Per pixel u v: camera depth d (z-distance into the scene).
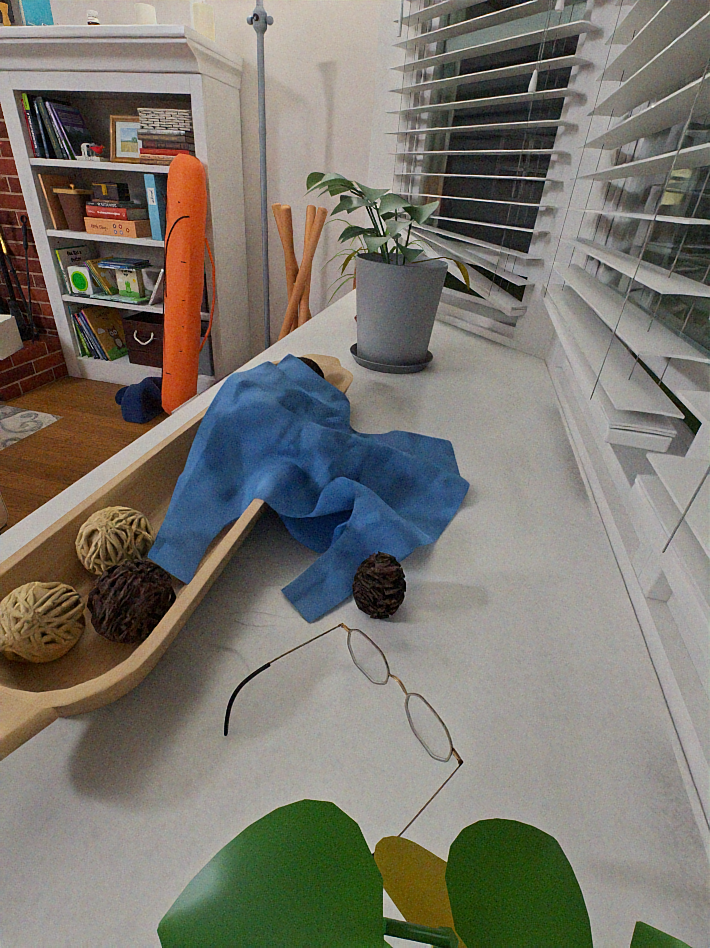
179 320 1.849
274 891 0.079
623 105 0.770
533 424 0.845
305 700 0.363
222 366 2.161
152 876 0.263
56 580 0.406
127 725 0.335
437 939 0.078
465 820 0.299
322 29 1.690
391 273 0.906
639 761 0.338
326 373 0.850
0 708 0.274
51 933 0.238
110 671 0.302
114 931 0.241
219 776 0.311
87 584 0.426
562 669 0.403
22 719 0.270
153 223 1.903
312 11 1.670
